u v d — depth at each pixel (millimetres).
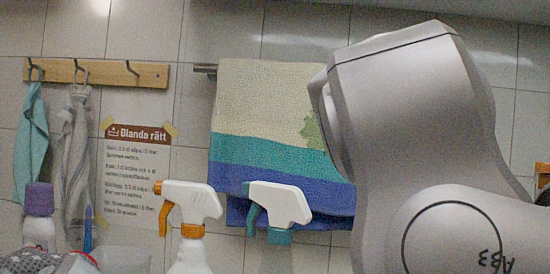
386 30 745
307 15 761
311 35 761
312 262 768
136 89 801
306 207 587
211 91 784
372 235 125
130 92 802
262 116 694
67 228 758
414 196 121
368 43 140
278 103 694
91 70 797
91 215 736
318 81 218
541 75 713
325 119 142
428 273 111
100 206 815
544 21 685
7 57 836
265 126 693
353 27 752
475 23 726
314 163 691
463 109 119
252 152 693
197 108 787
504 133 724
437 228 112
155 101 797
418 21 738
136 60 800
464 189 117
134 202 805
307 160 693
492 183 119
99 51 809
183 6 787
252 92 698
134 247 808
